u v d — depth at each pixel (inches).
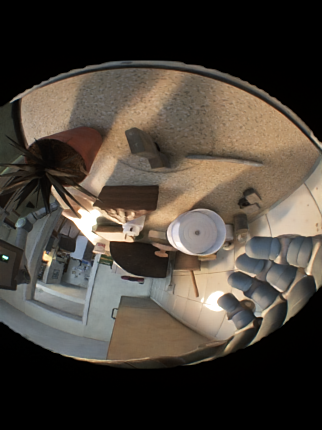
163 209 13.05
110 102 3.99
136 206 8.89
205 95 2.92
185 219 11.56
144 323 16.24
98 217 16.72
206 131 5.17
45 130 5.36
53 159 4.07
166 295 31.69
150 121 5.16
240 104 2.70
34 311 32.83
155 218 14.99
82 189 4.94
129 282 53.52
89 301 44.78
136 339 8.84
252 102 2.13
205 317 11.95
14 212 44.18
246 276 2.85
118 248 23.60
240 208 10.18
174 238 10.59
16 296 34.95
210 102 3.30
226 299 2.79
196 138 5.76
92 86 2.66
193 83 2.25
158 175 8.99
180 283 26.61
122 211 9.21
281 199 8.19
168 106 4.10
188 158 6.89
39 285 123.32
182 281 26.07
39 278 159.89
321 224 3.26
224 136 5.14
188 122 4.88
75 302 118.86
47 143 3.87
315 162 2.86
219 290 13.31
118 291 50.32
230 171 7.41
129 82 2.62
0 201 18.04
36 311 33.34
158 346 6.69
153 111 4.52
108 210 9.42
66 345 13.93
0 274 11.29
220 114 3.87
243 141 5.02
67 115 4.54
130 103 4.09
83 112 4.51
